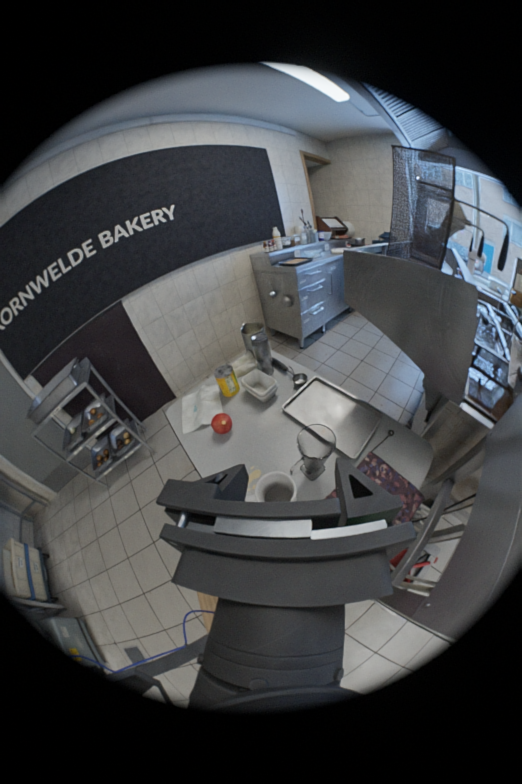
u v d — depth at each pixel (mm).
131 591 671
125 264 1053
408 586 186
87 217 655
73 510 1147
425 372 369
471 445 297
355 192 1572
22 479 920
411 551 251
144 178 719
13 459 825
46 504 1117
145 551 911
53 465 1209
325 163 1425
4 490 711
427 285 256
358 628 375
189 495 81
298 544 52
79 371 1000
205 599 341
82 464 1468
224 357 2145
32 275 580
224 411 708
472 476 306
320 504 65
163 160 687
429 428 424
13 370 712
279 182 1334
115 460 1285
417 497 332
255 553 52
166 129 477
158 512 1128
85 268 862
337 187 1688
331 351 1935
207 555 56
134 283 1178
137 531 1023
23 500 927
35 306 701
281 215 1587
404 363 1578
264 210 1454
